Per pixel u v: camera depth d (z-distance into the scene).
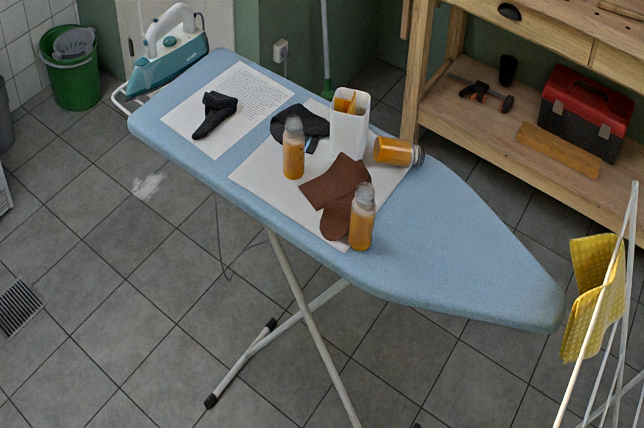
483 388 2.104
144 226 2.549
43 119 3.005
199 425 1.984
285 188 1.360
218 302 2.313
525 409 2.049
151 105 1.547
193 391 2.065
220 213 2.612
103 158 2.819
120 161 2.808
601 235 1.094
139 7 2.843
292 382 2.105
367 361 2.169
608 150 2.473
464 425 2.011
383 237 1.279
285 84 1.617
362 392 2.088
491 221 1.318
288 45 2.630
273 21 2.474
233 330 2.234
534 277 1.219
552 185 2.471
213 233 2.537
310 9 2.680
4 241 2.463
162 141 1.456
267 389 2.084
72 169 2.765
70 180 2.717
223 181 1.372
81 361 2.114
